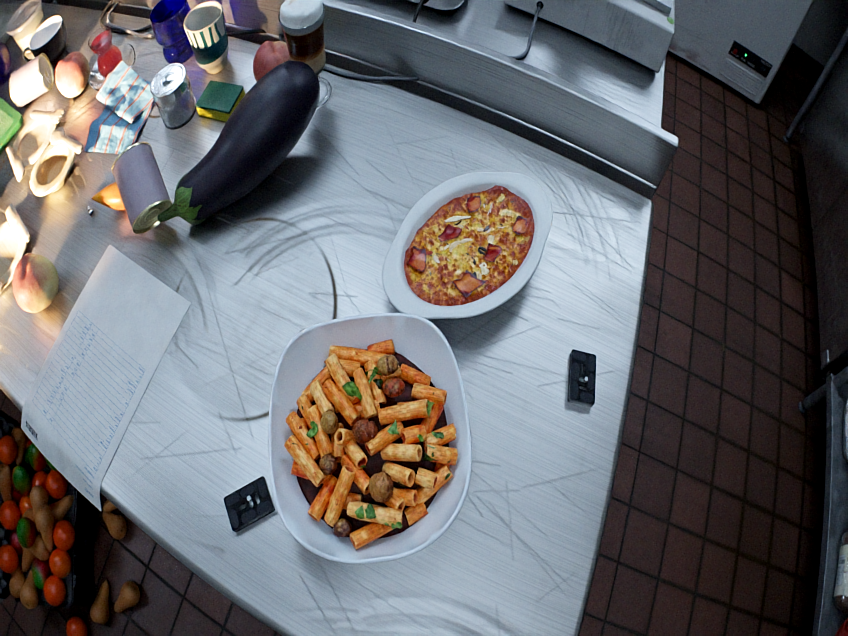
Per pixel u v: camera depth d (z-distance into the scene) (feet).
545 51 2.945
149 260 2.260
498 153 2.581
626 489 4.865
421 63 2.669
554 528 1.875
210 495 1.861
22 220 2.344
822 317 5.147
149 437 1.930
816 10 6.990
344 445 1.779
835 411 4.469
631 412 5.188
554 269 2.323
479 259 2.182
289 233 2.341
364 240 2.339
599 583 4.499
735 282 5.915
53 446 1.882
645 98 2.847
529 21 3.063
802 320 5.754
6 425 4.004
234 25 2.977
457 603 1.759
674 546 4.632
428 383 1.929
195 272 2.243
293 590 1.747
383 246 2.330
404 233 2.184
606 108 2.363
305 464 1.727
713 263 6.007
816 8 6.962
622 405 2.079
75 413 1.936
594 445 2.008
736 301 5.802
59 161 2.487
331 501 1.698
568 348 2.172
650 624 4.330
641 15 2.666
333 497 1.696
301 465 1.731
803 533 4.634
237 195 2.283
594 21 2.851
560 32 3.039
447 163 2.538
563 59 2.927
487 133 2.633
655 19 2.657
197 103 2.573
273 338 2.133
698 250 6.070
